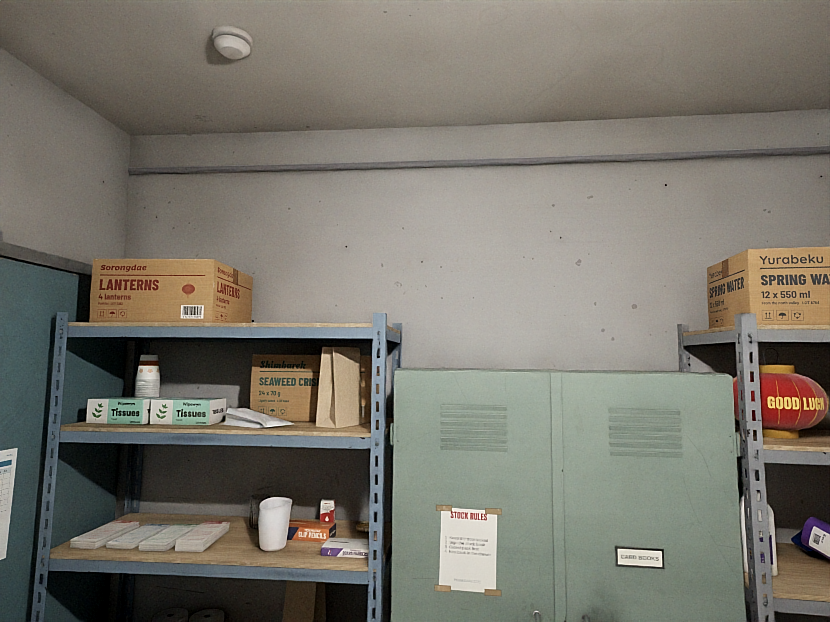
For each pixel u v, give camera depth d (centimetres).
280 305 197.8
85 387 179.3
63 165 175.7
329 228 198.5
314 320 195.9
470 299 190.6
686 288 183.3
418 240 194.5
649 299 184.2
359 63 156.8
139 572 151.4
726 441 138.2
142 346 201.0
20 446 154.1
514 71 160.3
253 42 147.5
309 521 172.2
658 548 137.5
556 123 193.0
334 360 160.6
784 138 184.4
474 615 140.8
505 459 143.5
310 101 180.0
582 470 141.2
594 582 138.5
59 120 174.3
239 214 202.7
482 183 193.9
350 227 197.7
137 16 137.8
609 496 140.0
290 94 175.5
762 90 171.5
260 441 151.2
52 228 171.0
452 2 130.2
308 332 152.6
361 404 169.0
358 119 192.7
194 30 142.8
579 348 185.1
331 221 198.6
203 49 151.3
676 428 139.4
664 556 137.3
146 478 197.2
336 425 157.8
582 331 185.6
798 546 166.2
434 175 196.1
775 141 184.6
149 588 193.4
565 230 189.3
